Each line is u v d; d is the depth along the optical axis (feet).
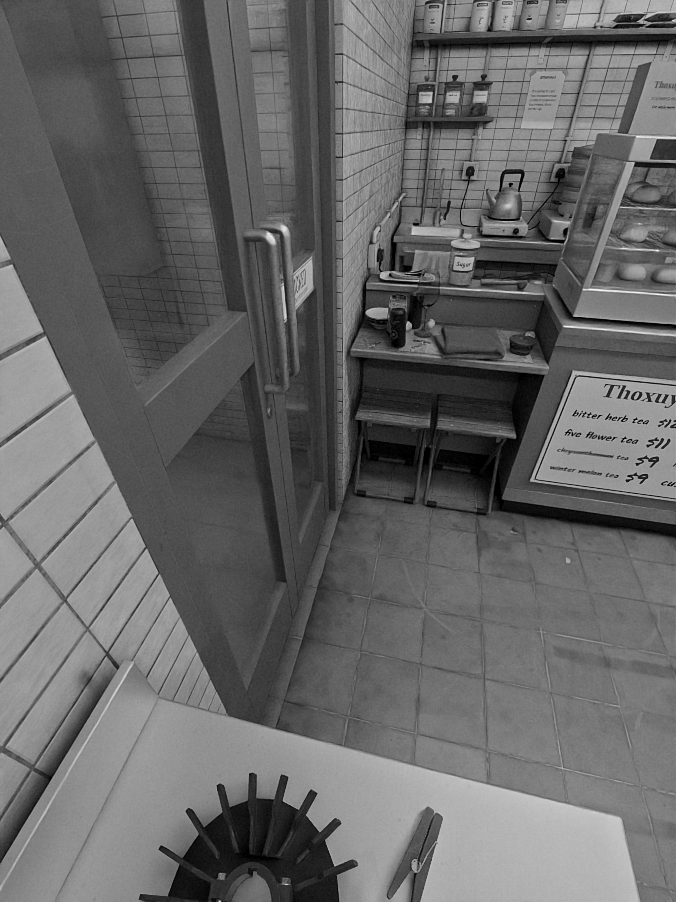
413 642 4.524
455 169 7.946
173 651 1.792
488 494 6.309
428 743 3.778
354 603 4.898
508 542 5.588
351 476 6.649
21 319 0.917
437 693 4.114
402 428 6.573
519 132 7.390
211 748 1.396
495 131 7.457
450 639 4.546
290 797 1.292
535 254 7.413
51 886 1.087
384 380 6.110
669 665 4.293
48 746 1.156
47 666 1.119
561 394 4.632
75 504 1.145
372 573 5.222
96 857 1.180
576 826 1.228
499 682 4.188
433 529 5.777
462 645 4.492
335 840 1.211
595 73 6.700
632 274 4.069
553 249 7.245
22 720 1.058
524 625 4.663
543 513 5.938
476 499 6.227
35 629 1.065
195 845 1.194
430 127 7.550
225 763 1.363
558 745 3.750
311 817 1.253
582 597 4.930
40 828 1.026
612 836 1.208
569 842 1.200
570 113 7.076
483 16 6.299
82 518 1.177
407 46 6.436
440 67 7.083
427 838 1.184
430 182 8.168
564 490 5.444
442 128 7.600
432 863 1.170
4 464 0.924
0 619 0.963
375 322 5.075
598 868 1.155
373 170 4.973
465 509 5.996
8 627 0.986
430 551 5.482
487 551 5.474
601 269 4.047
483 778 3.566
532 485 5.510
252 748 1.396
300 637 4.577
